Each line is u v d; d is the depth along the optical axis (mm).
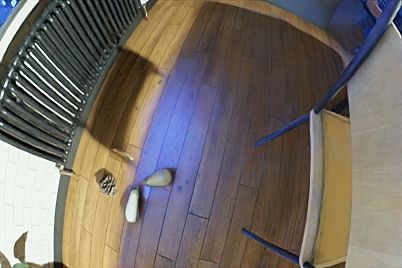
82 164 732
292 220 662
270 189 716
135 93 877
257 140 794
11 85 166
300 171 741
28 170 345
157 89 883
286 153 772
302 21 1181
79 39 534
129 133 798
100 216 648
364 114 149
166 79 905
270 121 827
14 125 229
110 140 784
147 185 680
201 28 1055
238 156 768
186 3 1186
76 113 611
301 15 1179
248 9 1167
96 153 758
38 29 236
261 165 754
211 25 1068
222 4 1180
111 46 762
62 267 466
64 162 560
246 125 818
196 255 618
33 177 380
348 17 1508
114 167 738
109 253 584
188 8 1154
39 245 322
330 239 232
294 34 1088
